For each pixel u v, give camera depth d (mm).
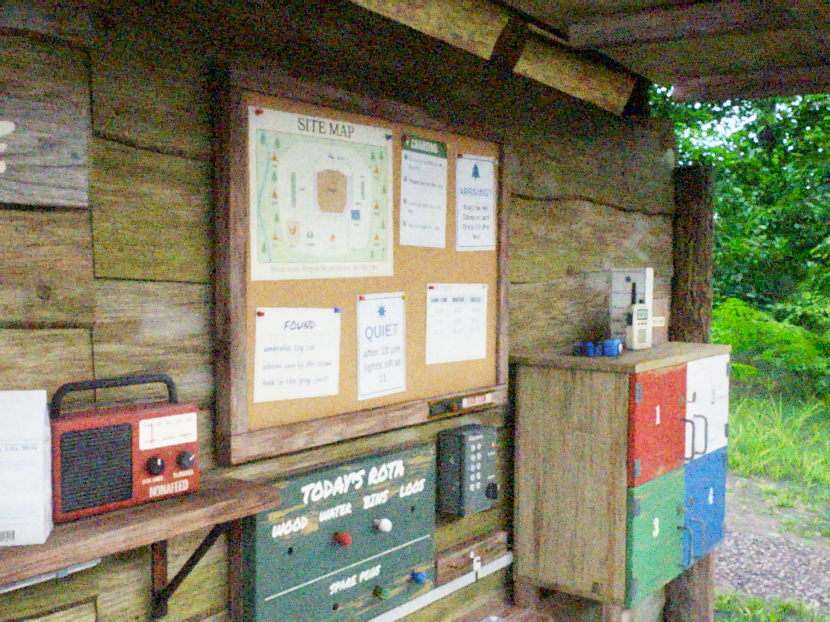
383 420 1707
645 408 1978
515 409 2115
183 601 1411
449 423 1975
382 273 1706
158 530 1110
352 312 1642
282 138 1485
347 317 1632
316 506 1536
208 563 1453
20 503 1000
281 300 1499
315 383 1570
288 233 1505
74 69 1237
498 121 2094
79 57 1243
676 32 2123
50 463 1056
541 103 2257
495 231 2018
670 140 2880
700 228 2914
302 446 1535
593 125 2487
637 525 1968
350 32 1684
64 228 1231
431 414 1818
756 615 4164
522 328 2212
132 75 1302
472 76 2010
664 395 2062
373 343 1691
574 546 2038
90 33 1242
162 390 1363
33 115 1147
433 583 1820
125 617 1328
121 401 1192
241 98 1397
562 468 2048
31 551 983
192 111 1388
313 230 1552
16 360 1186
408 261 1769
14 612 1187
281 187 1488
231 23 1452
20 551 983
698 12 2092
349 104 1596
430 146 1810
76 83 1238
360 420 1653
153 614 1343
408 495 1742
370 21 1731
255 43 1493
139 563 1350
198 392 1417
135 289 1330
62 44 1217
